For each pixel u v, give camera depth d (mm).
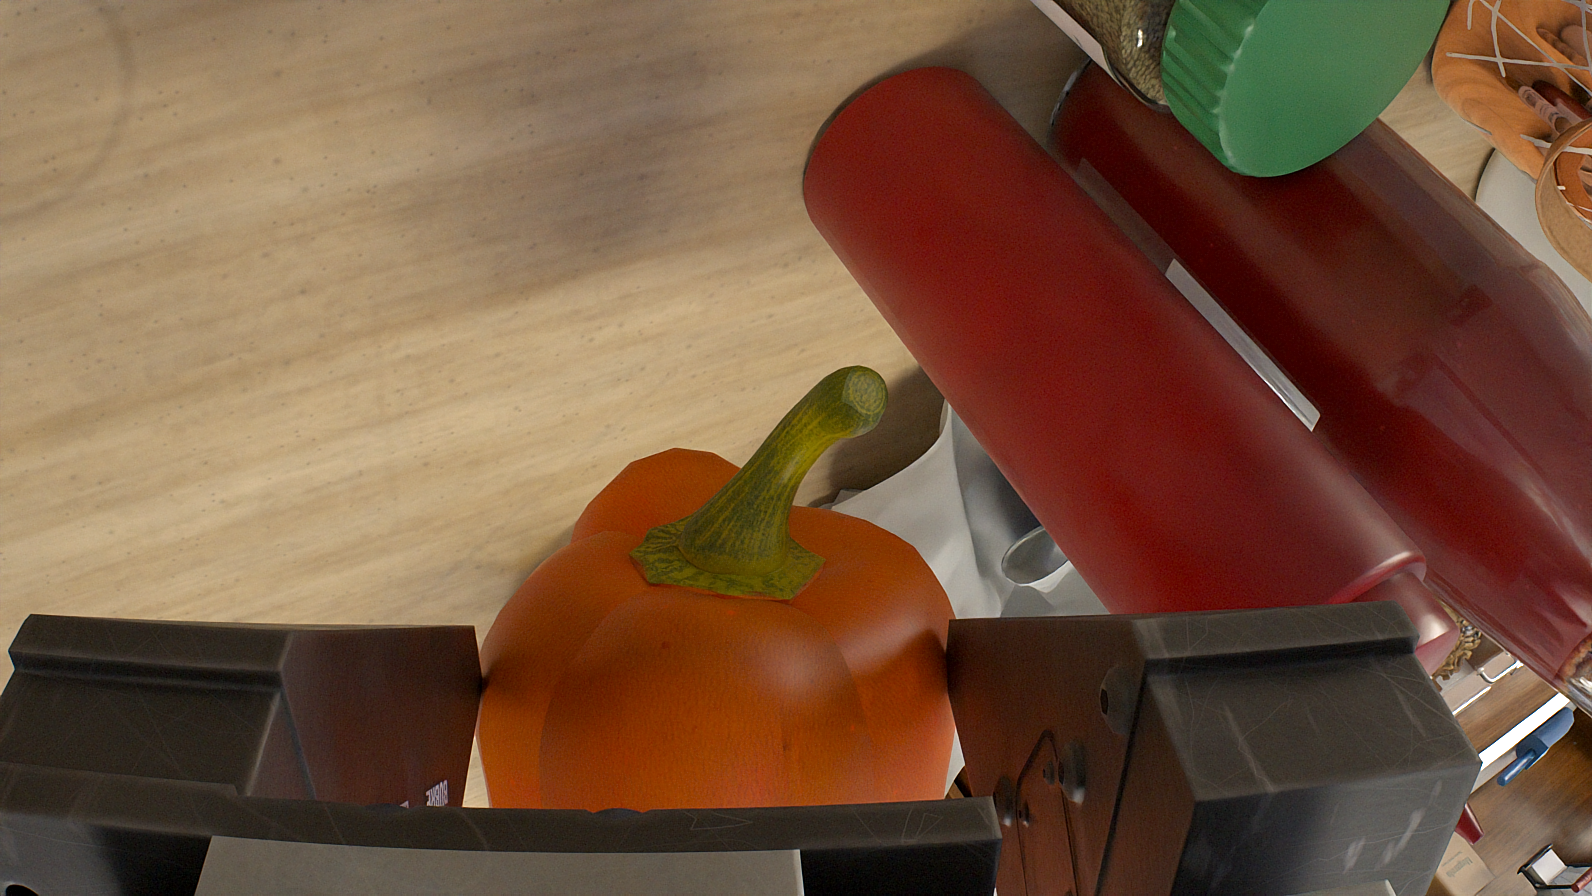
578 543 201
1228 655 109
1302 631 112
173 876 80
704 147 309
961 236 294
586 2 266
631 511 211
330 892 77
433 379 310
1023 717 150
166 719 92
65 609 288
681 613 174
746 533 194
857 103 321
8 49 201
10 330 234
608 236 311
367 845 81
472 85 263
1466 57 437
